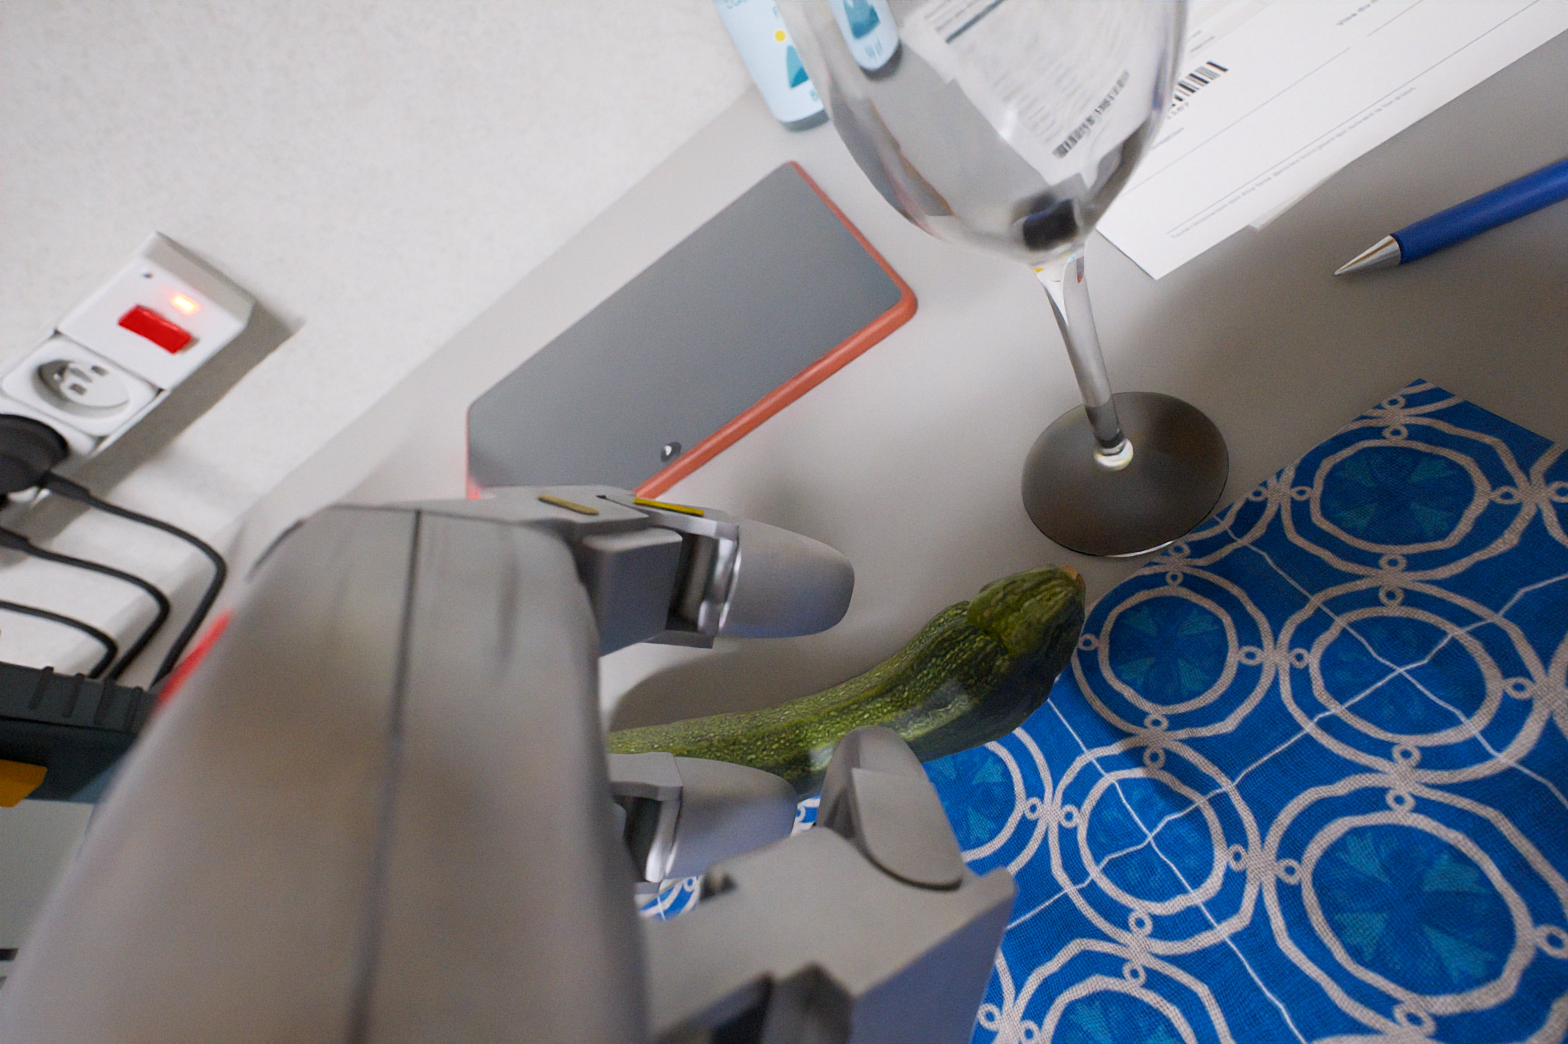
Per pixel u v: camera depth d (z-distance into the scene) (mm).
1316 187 235
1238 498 196
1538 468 165
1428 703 153
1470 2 240
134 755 55
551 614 76
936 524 240
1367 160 231
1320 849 150
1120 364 237
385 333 521
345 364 524
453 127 459
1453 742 148
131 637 535
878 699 185
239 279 469
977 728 174
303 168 444
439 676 61
